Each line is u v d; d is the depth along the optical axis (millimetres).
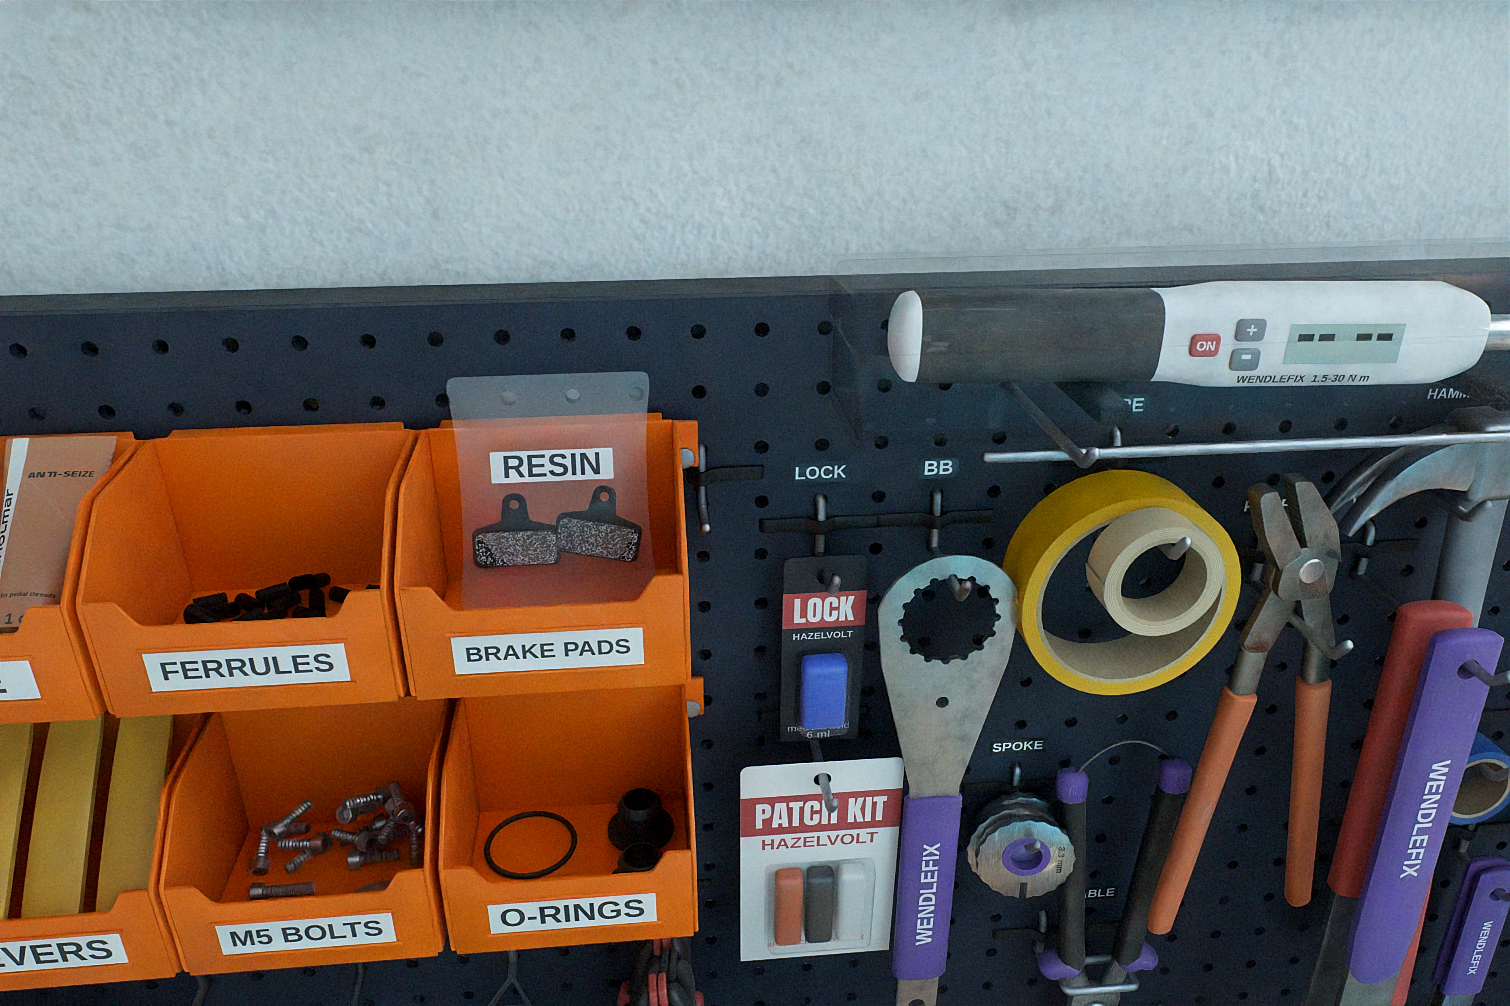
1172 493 469
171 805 442
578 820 525
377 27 417
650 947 549
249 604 446
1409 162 479
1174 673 495
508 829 519
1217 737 512
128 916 433
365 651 393
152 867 432
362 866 499
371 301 438
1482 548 490
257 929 442
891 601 472
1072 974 592
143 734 477
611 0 421
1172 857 543
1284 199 480
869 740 547
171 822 439
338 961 454
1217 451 413
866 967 614
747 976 608
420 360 443
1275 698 561
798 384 463
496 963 586
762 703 531
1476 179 485
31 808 503
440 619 390
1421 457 468
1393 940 522
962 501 494
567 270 463
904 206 466
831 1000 623
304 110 427
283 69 420
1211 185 475
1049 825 542
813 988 617
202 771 470
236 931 441
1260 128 466
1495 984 673
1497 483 473
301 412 447
